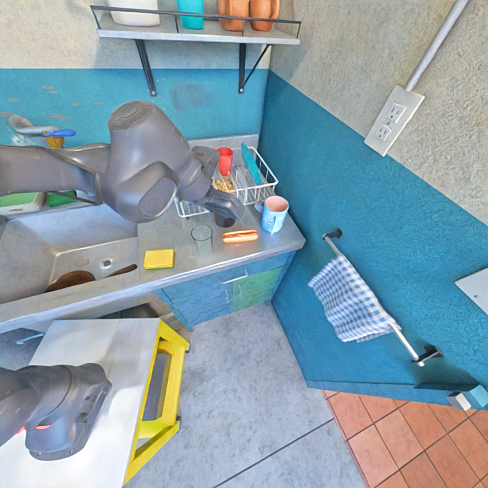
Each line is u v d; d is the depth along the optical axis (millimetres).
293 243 785
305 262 889
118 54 619
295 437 1094
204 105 813
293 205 866
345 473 1027
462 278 360
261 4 525
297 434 1102
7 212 745
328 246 707
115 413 565
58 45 566
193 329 1374
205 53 688
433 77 332
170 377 1033
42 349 643
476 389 368
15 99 619
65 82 628
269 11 535
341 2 447
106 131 767
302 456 1052
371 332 528
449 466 1073
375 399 1226
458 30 293
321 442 1090
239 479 987
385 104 408
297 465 1031
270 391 1209
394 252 475
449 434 1154
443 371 435
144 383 611
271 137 902
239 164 1052
